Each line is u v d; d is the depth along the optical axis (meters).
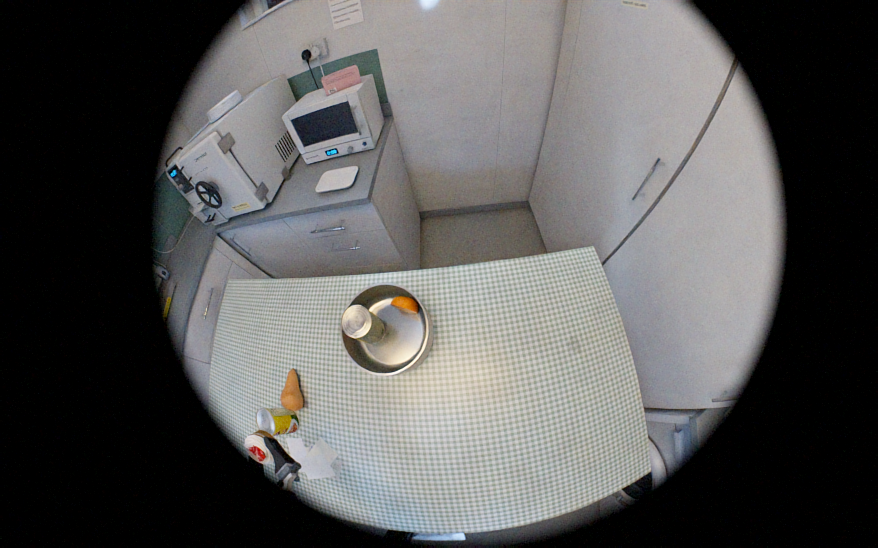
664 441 0.334
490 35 0.766
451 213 1.770
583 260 0.617
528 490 0.261
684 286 0.402
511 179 1.558
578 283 0.575
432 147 1.265
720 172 0.270
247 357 0.407
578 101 0.805
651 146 0.481
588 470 0.270
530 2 0.626
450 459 0.323
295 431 0.307
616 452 0.284
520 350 0.480
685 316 0.387
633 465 0.245
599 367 0.433
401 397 0.413
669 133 0.401
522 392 0.418
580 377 0.425
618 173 0.662
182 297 0.400
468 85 0.975
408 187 1.392
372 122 0.794
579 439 0.329
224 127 0.387
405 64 0.838
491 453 0.331
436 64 0.864
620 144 0.619
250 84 0.640
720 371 0.227
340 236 0.851
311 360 0.444
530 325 0.516
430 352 0.482
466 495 0.261
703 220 0.339
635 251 0.616
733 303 0.238
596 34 0.534
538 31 0.747
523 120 1.173
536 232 1.669
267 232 0.749
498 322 0.524
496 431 0.365
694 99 0.285
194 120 0.581
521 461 0.313
